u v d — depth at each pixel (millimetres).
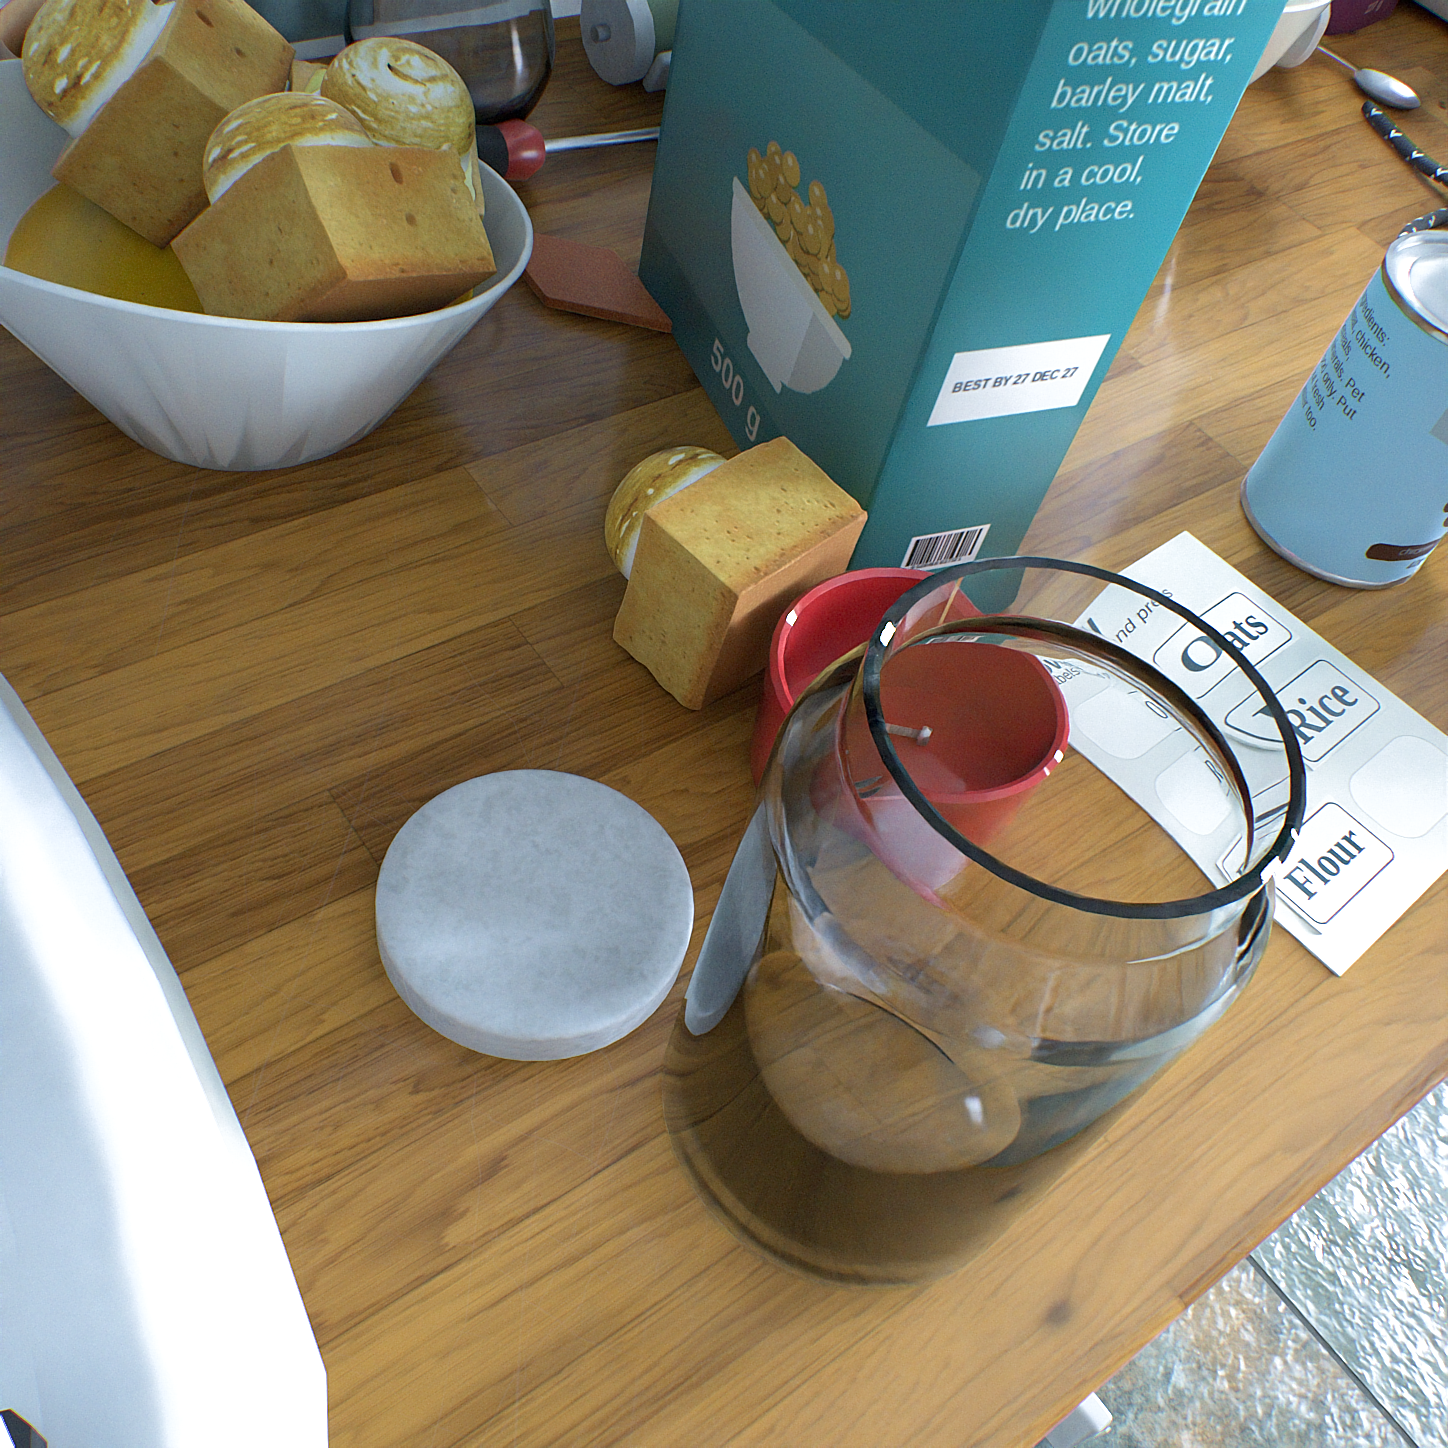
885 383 430
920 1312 355
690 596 426
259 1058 364
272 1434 305
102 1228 316
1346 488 524
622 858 404
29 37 439
